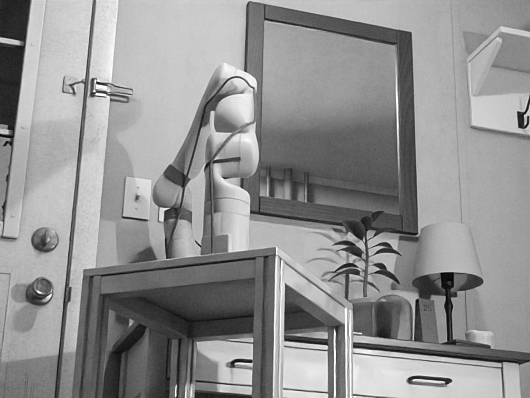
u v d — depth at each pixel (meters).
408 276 2.926
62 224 2.671
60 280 2.619
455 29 3.278
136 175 2.780
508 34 3.074
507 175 3.149
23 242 2.624
